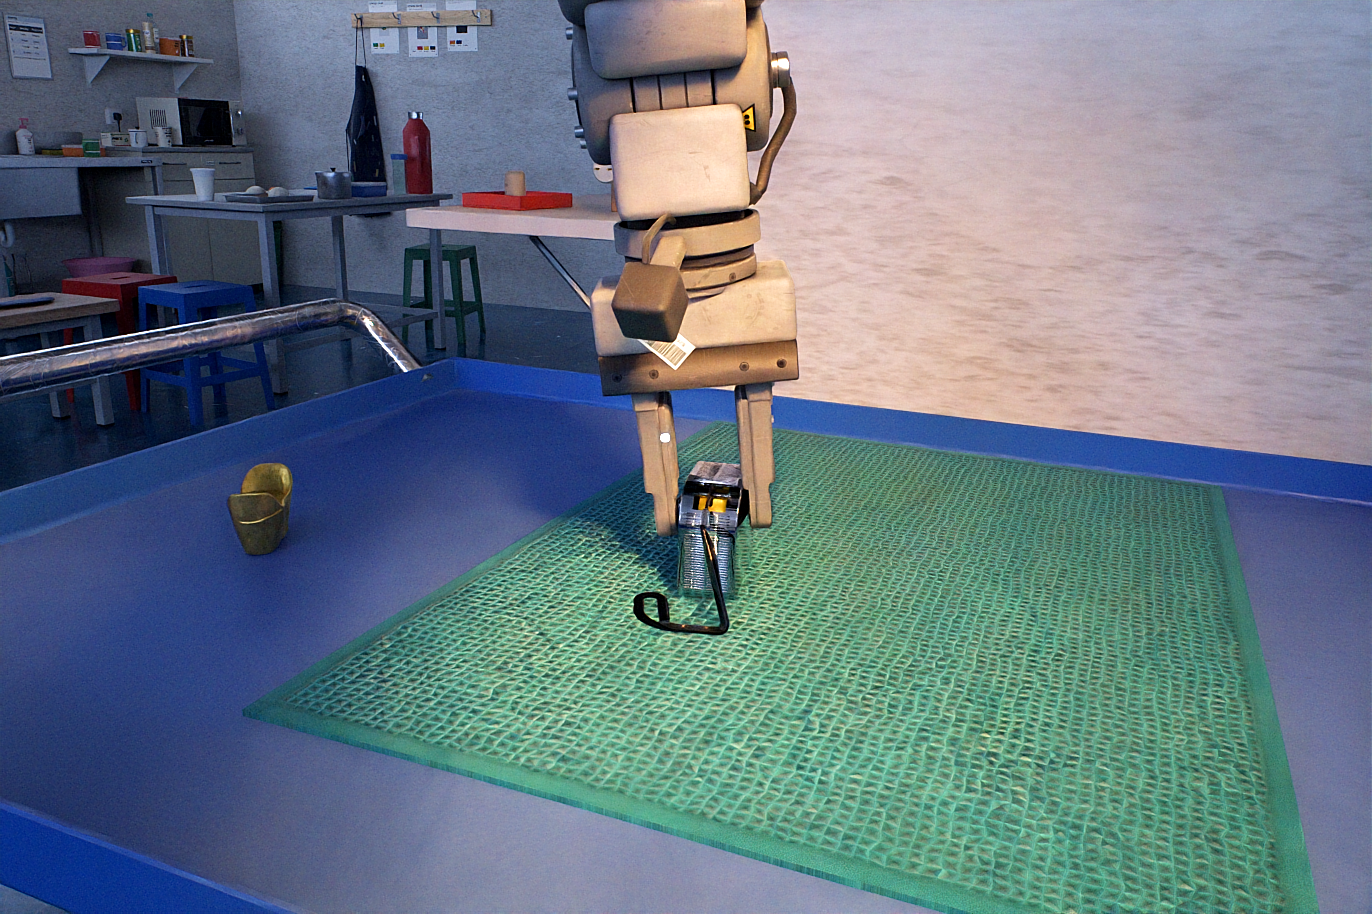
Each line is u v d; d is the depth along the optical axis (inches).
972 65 30.99
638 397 20.11
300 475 28.56
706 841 13.96
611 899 12.95
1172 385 31.09
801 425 34.00
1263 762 16.00
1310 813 14.99
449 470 29.30
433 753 15.69
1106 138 30.11
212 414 151.17
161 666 18.27
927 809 14.66
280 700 17.04
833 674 18.33
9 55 214.47
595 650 18.97
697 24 16.41
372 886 13.07
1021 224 31.58
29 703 17.00
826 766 15.61
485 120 245.21
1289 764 16.18
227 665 18.36
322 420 32.56
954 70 31.21
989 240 32.06
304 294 263.83
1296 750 16.57
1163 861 13.71
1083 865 13.60
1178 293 30.40
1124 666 18.87
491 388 38.33
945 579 22.47
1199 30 28.56
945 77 31.36
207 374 175.61
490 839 14.00
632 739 16.19
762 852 13.69
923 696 17.67
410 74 249.86
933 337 33.47
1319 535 25.98
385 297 262.31
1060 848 13.92
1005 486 28.74
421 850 13.75
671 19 16.34
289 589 21.46
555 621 20.06
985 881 13.25
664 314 16.12
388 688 17.50
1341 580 23.26
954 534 25.09
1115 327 31.30
